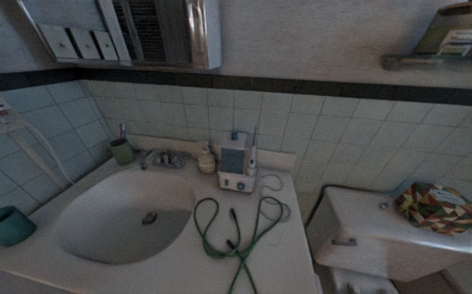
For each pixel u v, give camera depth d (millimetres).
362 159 591
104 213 575
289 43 433
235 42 455
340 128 538
